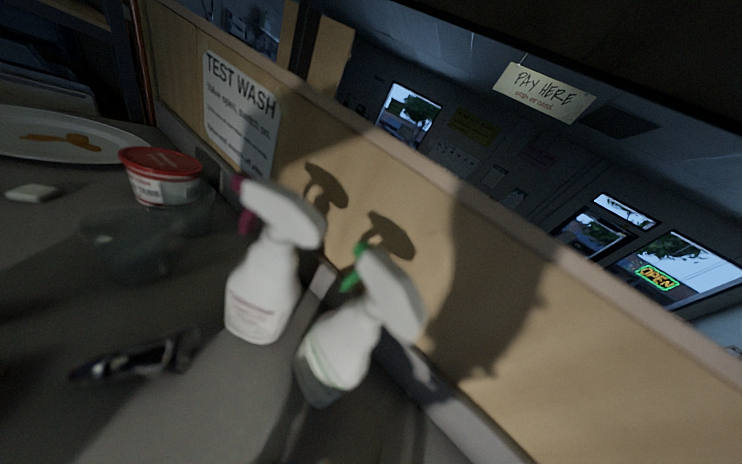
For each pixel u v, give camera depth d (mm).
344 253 323
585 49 284
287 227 159
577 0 236
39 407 151
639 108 1719
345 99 4635
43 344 175
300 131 299
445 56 2783
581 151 2849
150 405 178
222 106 387
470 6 332
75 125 384
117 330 204
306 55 349
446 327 259
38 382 159
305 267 357
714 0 174
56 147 333
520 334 212
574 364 192
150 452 160
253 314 213
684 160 1938
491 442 246
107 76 733
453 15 373
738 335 2314
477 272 218
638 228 2771
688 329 143
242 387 217
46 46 1830
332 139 272
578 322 181
